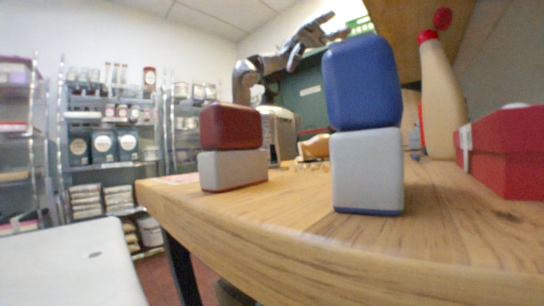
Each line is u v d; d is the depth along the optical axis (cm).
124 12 145.9
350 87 6.4
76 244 13.1
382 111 5.8
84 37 120.6
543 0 11.1
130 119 134.8
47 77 101.6
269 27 222.8
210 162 13.4
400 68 72.1
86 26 119.9
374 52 5.6
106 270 9.9
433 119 21.5
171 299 99.3
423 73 22.3
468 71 46.2
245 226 7.2
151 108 182.3
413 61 63.8
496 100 31.2
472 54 39.6
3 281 6.1
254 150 16.4
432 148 22.6
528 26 15.2
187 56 212.2
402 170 5.4
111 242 14.5
